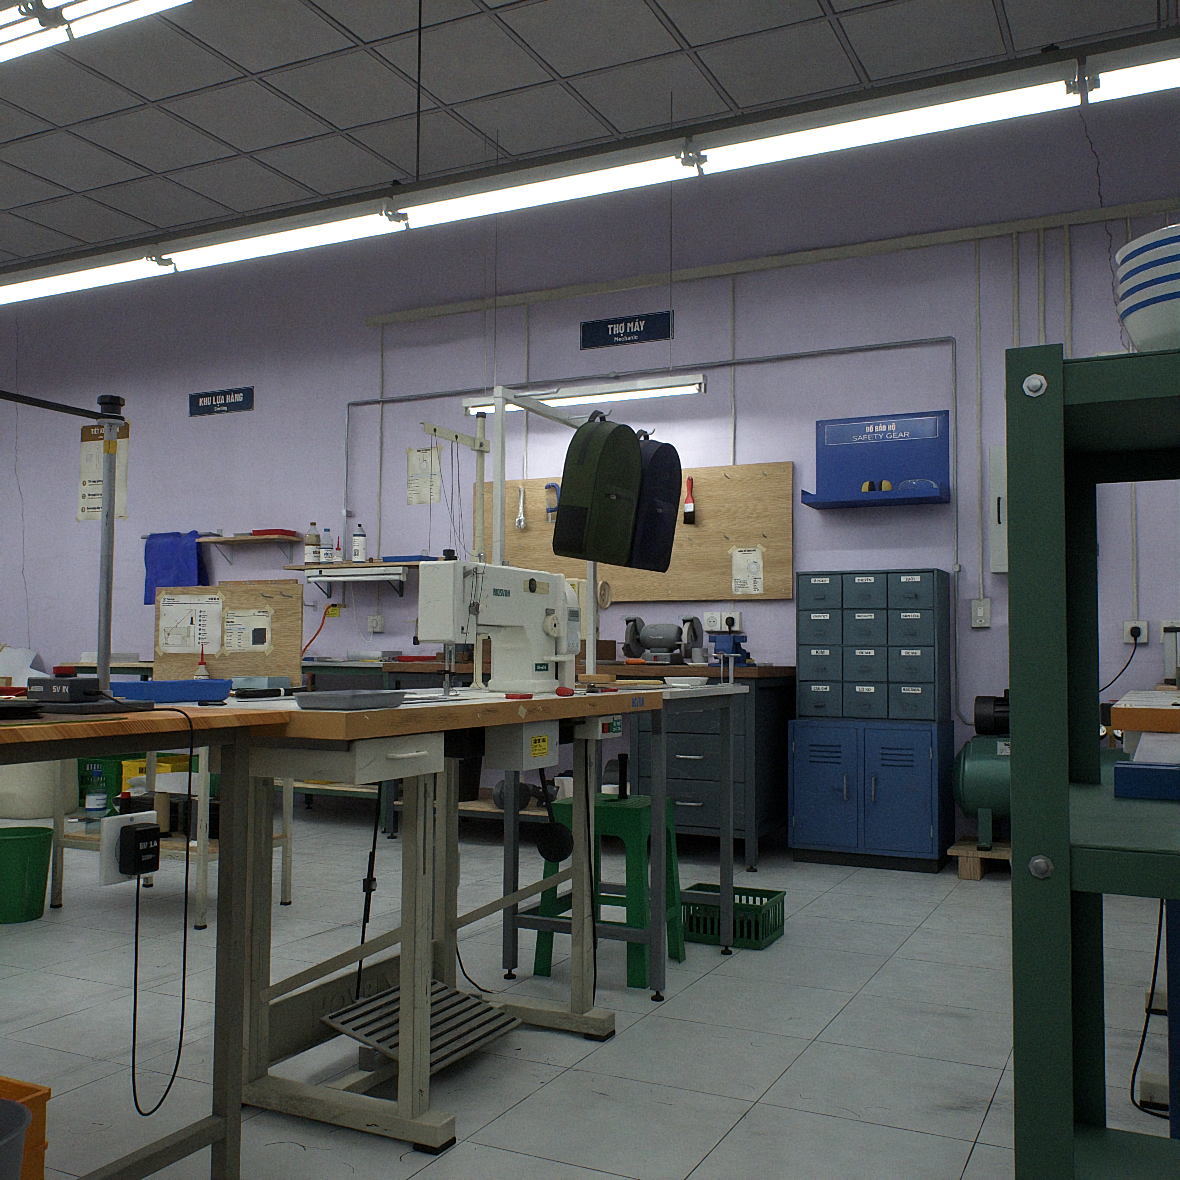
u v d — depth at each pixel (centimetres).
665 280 556.7
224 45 482.5
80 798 633.5
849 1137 205.8
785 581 522.6
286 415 658.9
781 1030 264.2
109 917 371.0
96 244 719.3
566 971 311.9
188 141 573.8
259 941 219.1
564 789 527.4
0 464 762.7
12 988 292.6
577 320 580.0
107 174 614.3
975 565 490.5
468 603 234.4
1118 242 472.5
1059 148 484.3
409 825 203.2
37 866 366.3
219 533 675.8
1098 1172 95.8
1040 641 74.3
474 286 607.8
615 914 380.5
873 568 509.2
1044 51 339.4
